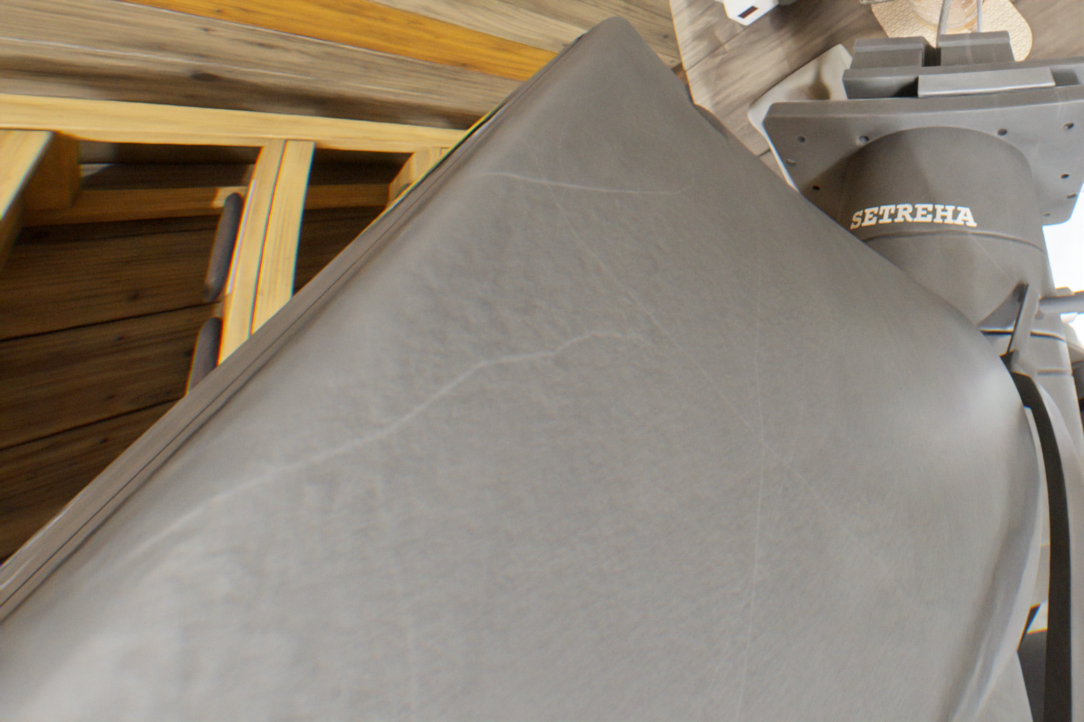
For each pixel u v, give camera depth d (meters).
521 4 0.483
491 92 0.559
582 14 0.598
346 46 0.271
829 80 0.367
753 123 0.361
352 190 0.337
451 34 0.409
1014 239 0.077
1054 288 0.076
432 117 0.477
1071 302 0.066
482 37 0.462
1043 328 0.061
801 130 0.102
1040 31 0.361
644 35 0.763
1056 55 0.352
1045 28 0.361
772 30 0.414
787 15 0.416
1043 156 0.109
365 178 0.390
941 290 0.062
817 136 0.104
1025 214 0.086
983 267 0.068
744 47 0.414
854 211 0.086
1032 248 0.078
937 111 0.098
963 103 0.100
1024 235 0.079
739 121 0.386
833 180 0.115
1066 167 0.113
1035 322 0.061
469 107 0.538
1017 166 0.100
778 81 0.394
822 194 0.120
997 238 0.075
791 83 0.367
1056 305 0.065
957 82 0.108
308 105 0.256
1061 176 0.117
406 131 0.369
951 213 0.078
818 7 0.412
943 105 0.100
